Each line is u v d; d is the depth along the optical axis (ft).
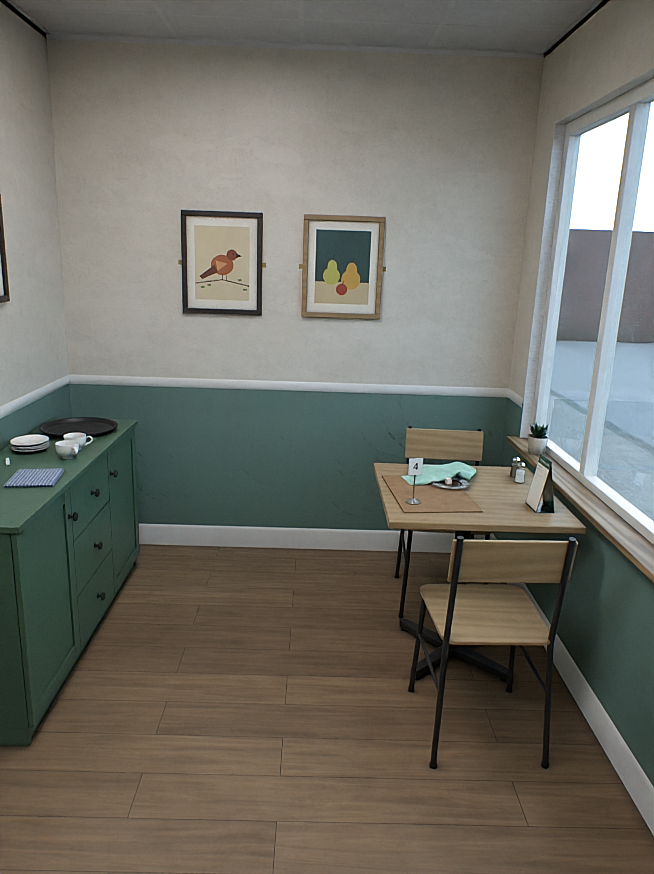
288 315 11.558
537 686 8.779
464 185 11.030
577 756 7.551
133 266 11.327
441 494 8.629
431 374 11.844
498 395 11.935
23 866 5.978
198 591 10.938
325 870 6.040
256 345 11.688
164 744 7.516
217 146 10.848
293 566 11.935
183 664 8.987
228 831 6.413
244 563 11.985
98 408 11.960
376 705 8.296
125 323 11.573
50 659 7.844
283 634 9.781
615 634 7.507
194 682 8.619
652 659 6.689
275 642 9.572
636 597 7.053
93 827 6.406
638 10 7.410
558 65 9.884
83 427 10.515
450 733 7.849
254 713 8.075
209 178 10.973
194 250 11.234
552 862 6.201
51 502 7.560
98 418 10.864
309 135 10.815
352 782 7.065
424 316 11.579
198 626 9.914
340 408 11.992
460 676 8.935
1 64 8.994
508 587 8.243
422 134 10.823
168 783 6.967
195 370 11.795
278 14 9.258
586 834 6.519
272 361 11.763
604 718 7.674
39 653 7.515
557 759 7.495
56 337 11.191
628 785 7.062
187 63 10.530
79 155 10.868
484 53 10.524
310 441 12.147
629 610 7.198
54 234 10.973
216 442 12.139
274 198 11.061
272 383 11.848
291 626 10.000
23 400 9.949
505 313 11.576
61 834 6.317
